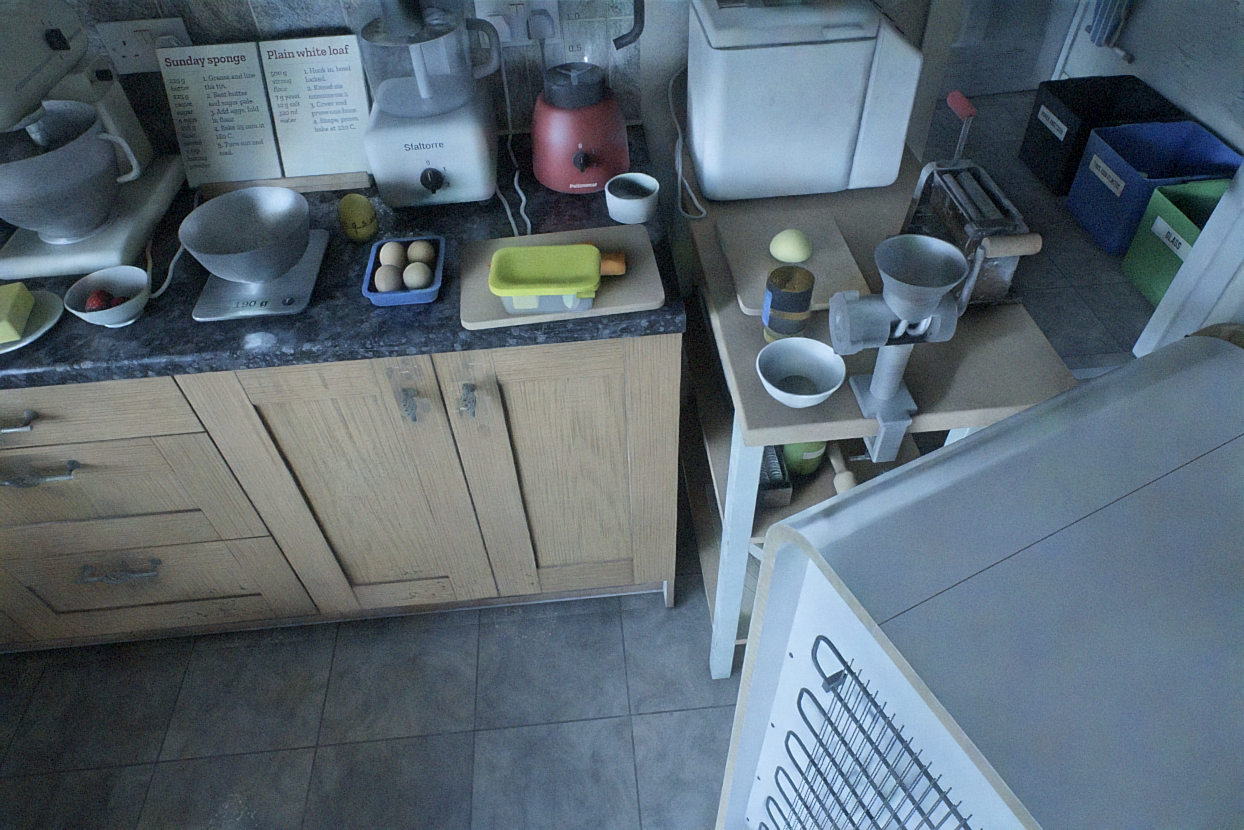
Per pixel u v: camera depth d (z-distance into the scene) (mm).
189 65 1329
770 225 1311
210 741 1637
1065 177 2900
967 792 613
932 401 1030
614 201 1276
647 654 1736
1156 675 531
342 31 1380
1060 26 3386
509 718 1648
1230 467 652
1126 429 686
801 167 1338
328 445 1306
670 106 1492
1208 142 2665
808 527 632
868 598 580
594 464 1400
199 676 1740
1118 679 530
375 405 1248
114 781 1588
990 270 1113
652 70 1476
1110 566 591
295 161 1387
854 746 779
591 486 1444
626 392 1266
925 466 676
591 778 1557
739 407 1043
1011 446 678
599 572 1644
